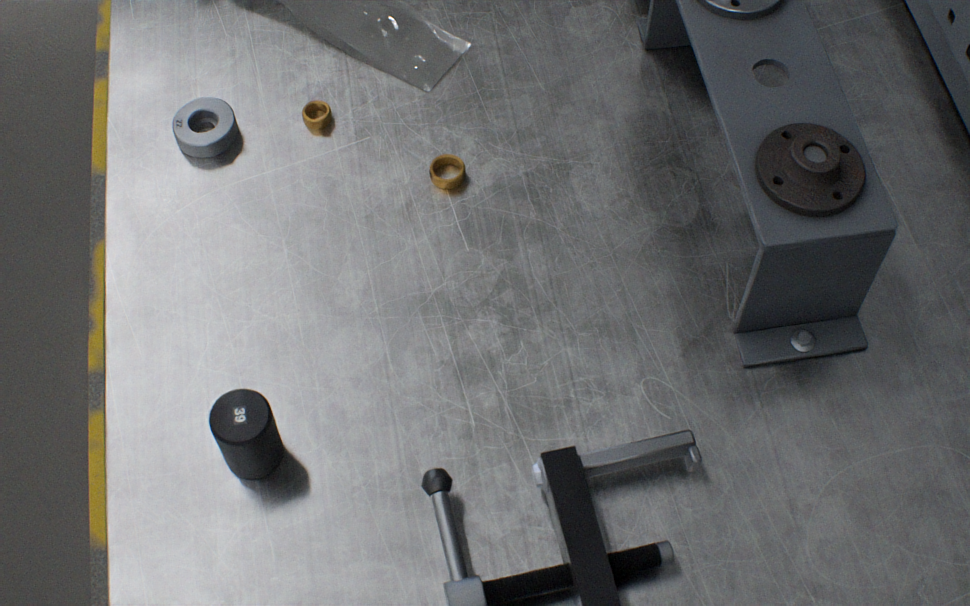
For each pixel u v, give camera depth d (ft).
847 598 2.421
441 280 2.824
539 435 2.620
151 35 3.236
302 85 3.134
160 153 3.024
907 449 2.592
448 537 2.420
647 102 3.098
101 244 6.447
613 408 2.652
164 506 2.536
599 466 2.487
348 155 3.014
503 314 2.776
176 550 2.485
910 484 2.550
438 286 2.815
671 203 2.934
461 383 2.686
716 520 2.515
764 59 2.698
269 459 2.525
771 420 2.633
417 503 2.540
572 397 2.666
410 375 2.697
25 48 7.209
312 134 3.049
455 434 2.622
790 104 2.628
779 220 2.467
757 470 2.572
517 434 2.621
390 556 2.480
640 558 2.396
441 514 2.444
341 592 2.440
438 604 2.427
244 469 2.523
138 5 3.297
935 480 2.553
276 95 3.118
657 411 2.647
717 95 2.640
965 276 2.823
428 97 3.109
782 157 2.518
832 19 3.255
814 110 2.619
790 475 2.565
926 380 2.680
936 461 2.576
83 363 6.074
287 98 3.112
